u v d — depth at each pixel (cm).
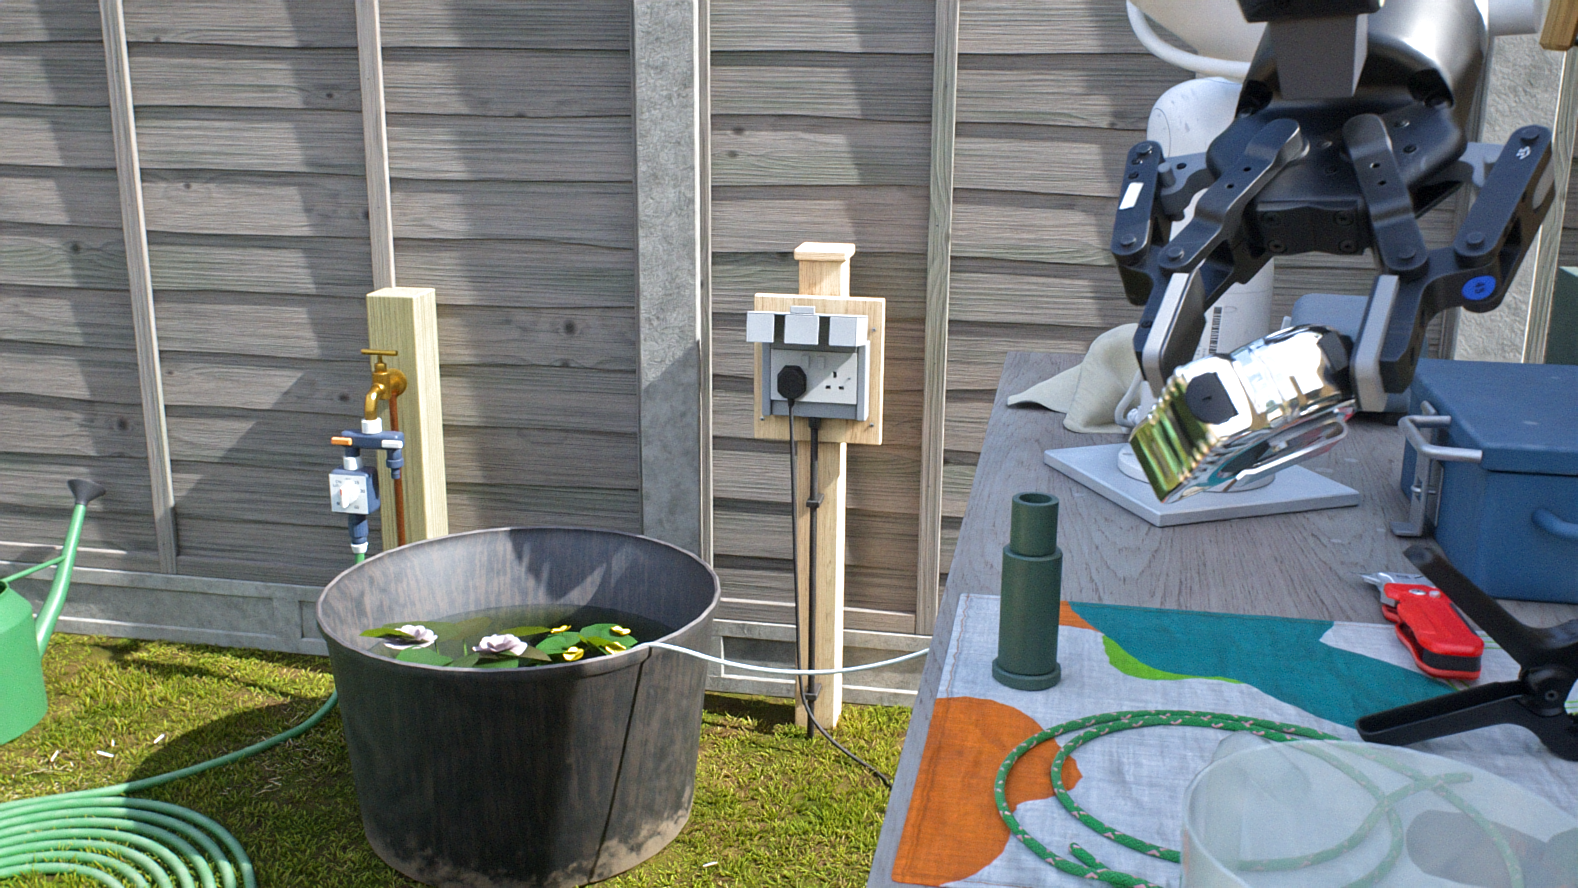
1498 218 45.0
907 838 70.3
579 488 289.1
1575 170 263.4
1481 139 239.5
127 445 304.8
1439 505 110.8
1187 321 48.4
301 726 272.7
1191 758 78.2
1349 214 48.2
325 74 276.9
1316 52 48.4
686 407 276.0
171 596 310.8
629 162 270.5
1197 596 100.7
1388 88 50.3
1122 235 51.0
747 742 271.4
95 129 288.4
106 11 279.8
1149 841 70.2
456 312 284.4
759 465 280.9
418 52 272.8
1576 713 79.5
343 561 302.5
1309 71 48.8
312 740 271.1
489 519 294.0
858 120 261.4
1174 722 81.6
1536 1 52.1
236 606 308.5
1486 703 77.7
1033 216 259.9
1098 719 81.6
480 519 294.4
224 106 282.5
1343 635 94.2
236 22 277.4
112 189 291.0
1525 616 97.8
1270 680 87.6
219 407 299.1
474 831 218.5
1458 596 76.3
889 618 282.1
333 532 301.5
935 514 275.1
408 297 275.0
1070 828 71.3
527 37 268.0
